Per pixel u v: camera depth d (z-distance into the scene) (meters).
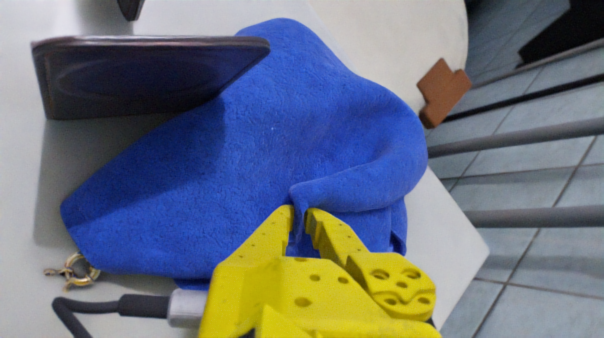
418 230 0.282
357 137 0.234
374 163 0.212
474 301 0.390
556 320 0.324
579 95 0.547
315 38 0.221
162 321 0.209
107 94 0.164
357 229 0.216
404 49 0.536
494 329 0.353
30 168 0.191
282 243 0.173
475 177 0.552
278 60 0.202
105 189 0.186
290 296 0.121
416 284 0.131
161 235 0.188
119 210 0.185
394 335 0.114
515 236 0.422
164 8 0.224
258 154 0.199
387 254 0.150
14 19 0.194
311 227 0.201
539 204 0.436
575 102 0.540
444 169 0.622
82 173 0.200
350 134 0.232
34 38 0.197
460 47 0.588
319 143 0.222
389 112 0.232
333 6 0.496
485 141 0.507
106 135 0.206
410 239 0.279
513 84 0.698
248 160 0.198
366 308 0.120
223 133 0.189
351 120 0.226
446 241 0.292
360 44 0.508
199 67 0.149
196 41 0.127
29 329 0.185
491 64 0.832
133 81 0.153
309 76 0.207
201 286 0.203
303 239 0.211
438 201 0.292
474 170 0.567
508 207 0.463
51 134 0.196
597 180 0.411
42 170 0.193
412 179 0.221
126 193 0.185
